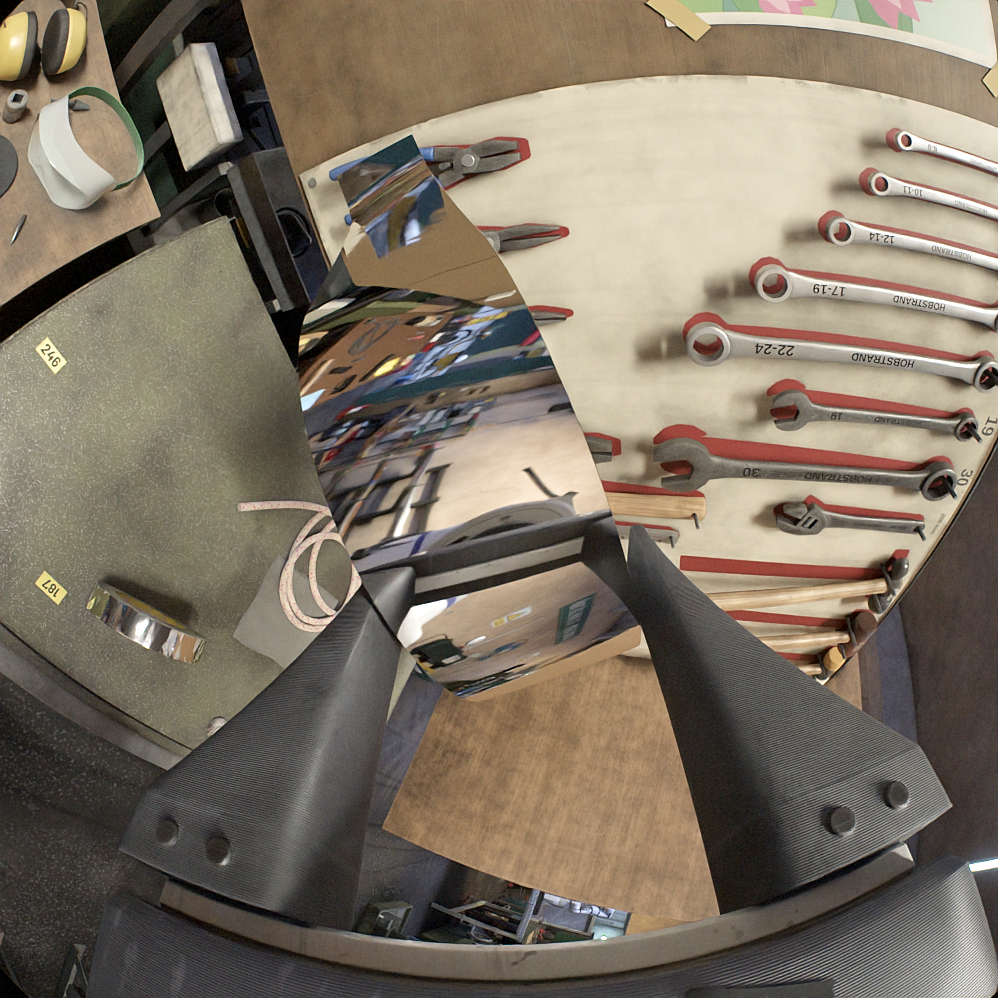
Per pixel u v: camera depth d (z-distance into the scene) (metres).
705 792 0.057
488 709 0.779
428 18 0.201
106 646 0.298
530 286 0.359
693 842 0.518
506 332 0.077
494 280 0.082
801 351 0.290
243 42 0.319
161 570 0.366
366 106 0.269
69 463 0.264
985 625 1.442
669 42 0.179
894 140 0.158
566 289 0.351
